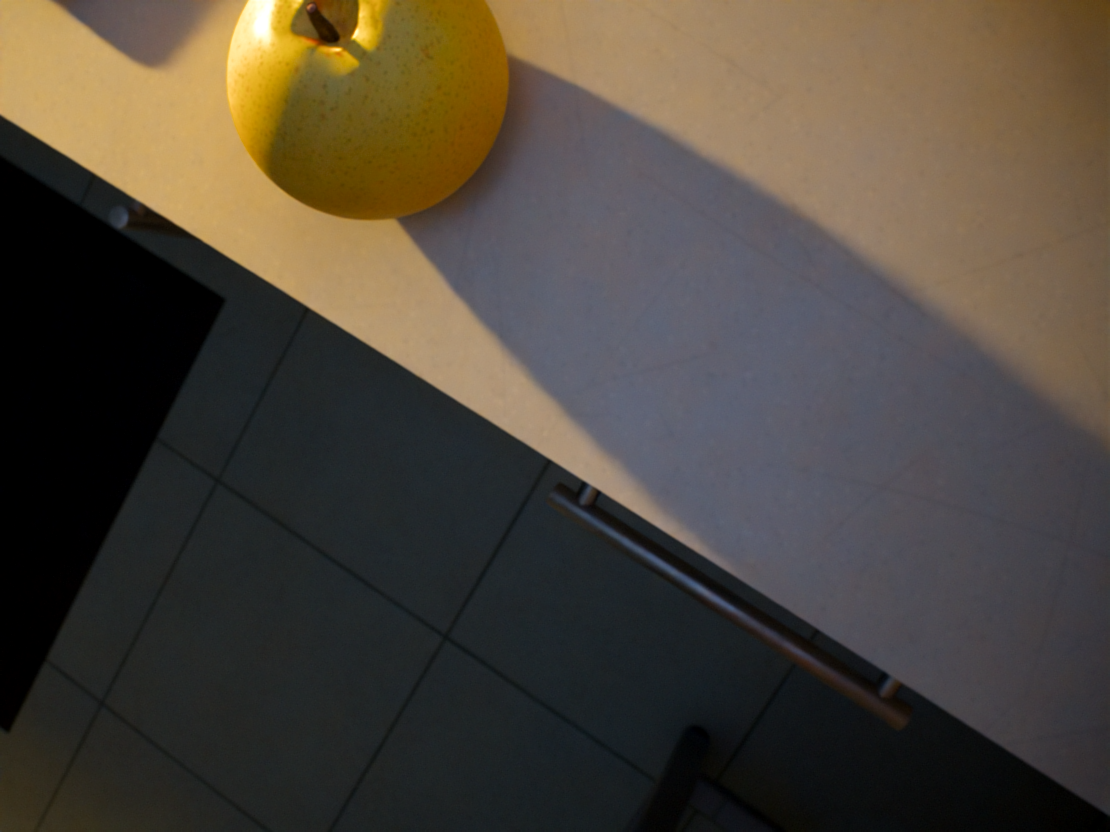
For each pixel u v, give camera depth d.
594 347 0.424
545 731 1.380
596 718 1.360
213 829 1.529
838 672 0.479
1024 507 0.381
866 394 0.395
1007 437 0.382
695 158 0.409
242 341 1.477
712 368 0.411
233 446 1.489
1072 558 0.377
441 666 1.417
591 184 0.421
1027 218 0.376
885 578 0.396
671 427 0.417
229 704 1.511
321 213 0.454
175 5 0.469
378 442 1.427
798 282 0.400
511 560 1.382
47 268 1.549
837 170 0.394
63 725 1.594
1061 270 0.373
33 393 1.566
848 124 0.392
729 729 1.312
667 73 0.410
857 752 1.269
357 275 0.451
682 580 0.497
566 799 1.377
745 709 1.306
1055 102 0.371
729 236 0.407
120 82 0.479
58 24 0.487
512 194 0.430
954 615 0.390
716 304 0.409
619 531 0.505
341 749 1.465
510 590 1.385
